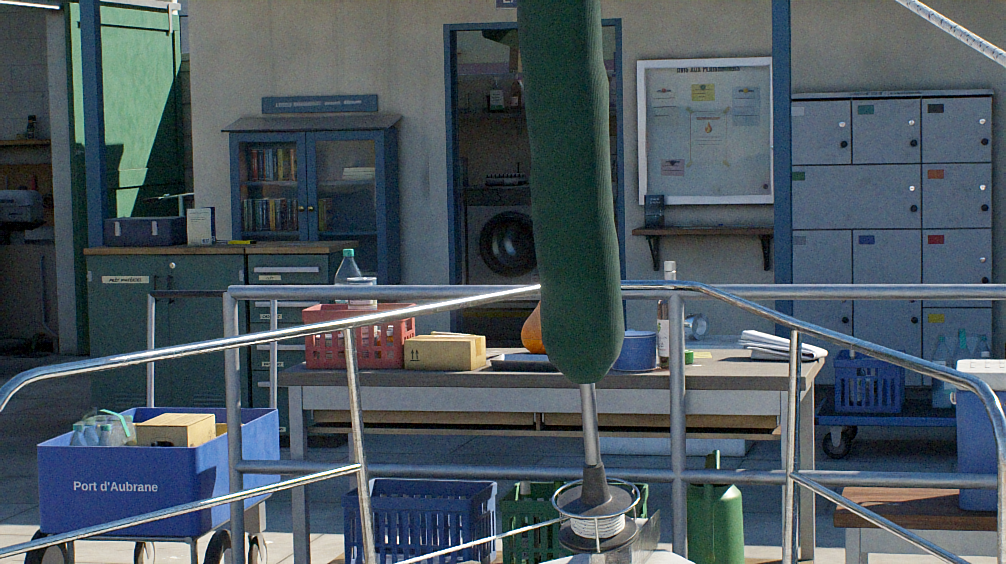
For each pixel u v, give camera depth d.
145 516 3.933
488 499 6.117
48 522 6.225
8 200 14.111
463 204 14.218
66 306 13.765
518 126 14.684
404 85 11.431
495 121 14.764
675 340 5.528
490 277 14.223
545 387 5.681
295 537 5.901
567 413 5.736
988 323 10.355
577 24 4.116
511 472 5.667
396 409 5.801
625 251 11.223
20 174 15.639
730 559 5.819
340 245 9.659
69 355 13.777
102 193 10.376
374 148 11.236
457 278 11.506
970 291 5.337
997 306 10.787
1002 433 3.235
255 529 6.790
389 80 11.449
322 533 7.649
